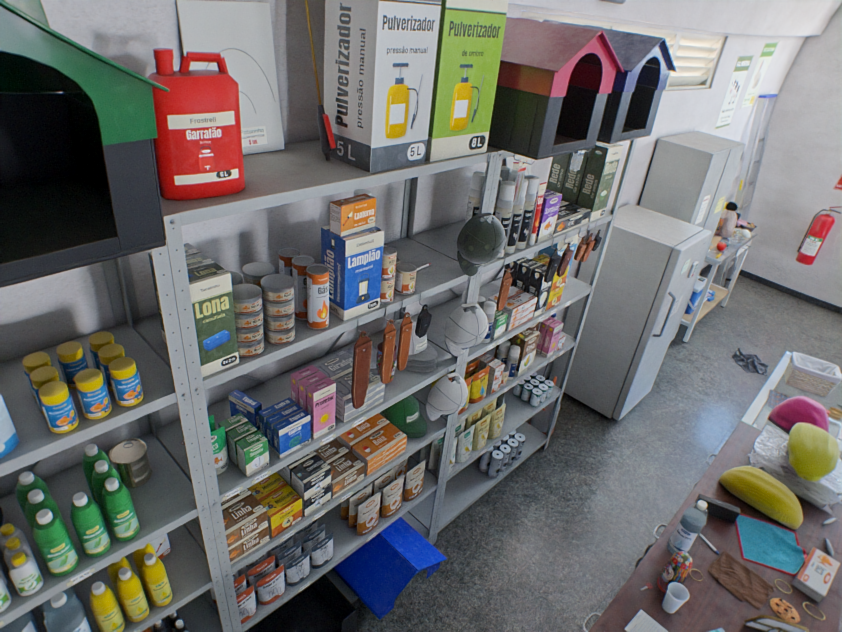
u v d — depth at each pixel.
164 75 1.105
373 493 2.537
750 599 1.818
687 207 3.803
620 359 3.754
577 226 2.606
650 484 3.499
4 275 0.830
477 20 1.556
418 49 1.457
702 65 4.065
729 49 4.135
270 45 1.517
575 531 3.137
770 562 1.955
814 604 1.841
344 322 1.691
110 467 1.445
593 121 1.954
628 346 3.679
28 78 1.139
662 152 3.804
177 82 1.099
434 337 2.462
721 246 4.765
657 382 4.483
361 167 1.537
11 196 1.134
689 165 3.701
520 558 2.954
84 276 1.448
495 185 1.941
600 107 1.947
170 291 1.215
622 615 1.743
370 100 1.428
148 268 1.573
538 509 3.252
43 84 1.160
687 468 3.649
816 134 5.596
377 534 2.652
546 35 1.759
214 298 1.327
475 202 2.196
